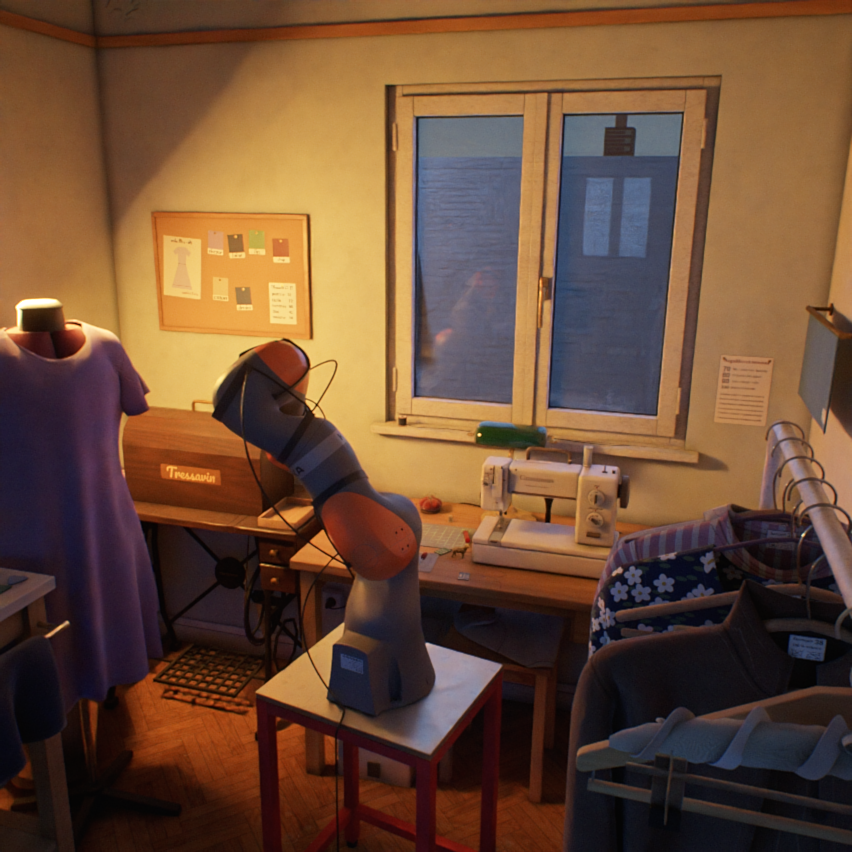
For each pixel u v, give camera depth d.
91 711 2.496
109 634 2.194
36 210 2.610
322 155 2.670
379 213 2.663
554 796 2.491
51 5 2.597
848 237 2.148
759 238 2.358
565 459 2.689
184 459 2.656
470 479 2.804
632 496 2.655
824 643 0.883
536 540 2.313
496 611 2.602
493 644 2.439
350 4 2.525
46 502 2.000
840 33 2.178
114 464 2.161
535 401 2.682
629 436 2.646
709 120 2.351
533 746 2.419
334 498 1.694
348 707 1.769
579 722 0.967
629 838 0.984
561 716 2.878
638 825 0.971
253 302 2.861
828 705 0.666
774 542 1.034
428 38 2.484
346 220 2.702
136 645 2.246
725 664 0.897
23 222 2.562
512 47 2.421
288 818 2.391
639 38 2.319
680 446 2.605
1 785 1.665
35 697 1.754
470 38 2.449
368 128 2.605
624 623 1.103
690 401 2.528
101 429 2.063
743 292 2.406
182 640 3.339
